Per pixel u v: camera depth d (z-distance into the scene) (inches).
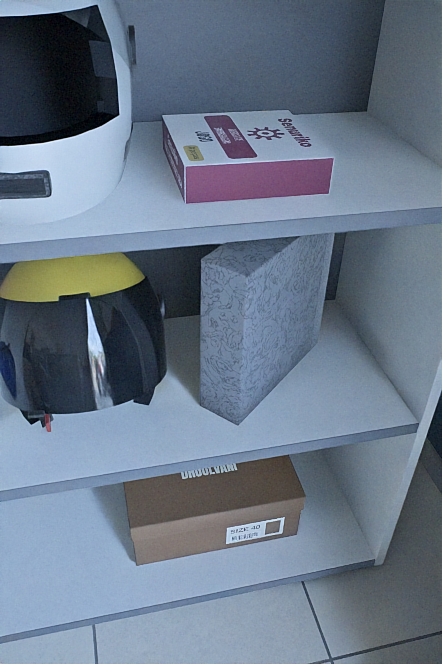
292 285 34.34
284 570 43.79
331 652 42.99
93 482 32.50
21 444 33.91
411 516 52.41
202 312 32.43
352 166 30.56
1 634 39.51
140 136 33.13
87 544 45.03
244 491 43.53
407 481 39.31
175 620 44.55
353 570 48.17
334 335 42.76
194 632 43.88
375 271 39.31
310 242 34.18
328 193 27.73
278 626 44.40
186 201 26.43
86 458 33.25
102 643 43.06
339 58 35.49
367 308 41.11
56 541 45.15
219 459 33.77
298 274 34.47
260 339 33.41
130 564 43.83
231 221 25.36
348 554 44.97
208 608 45.35
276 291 32.78
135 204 26.40
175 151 27.48
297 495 43.38
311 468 51.42
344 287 44.42
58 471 32.47
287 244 31.98
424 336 34.37
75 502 47.98
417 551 49.68
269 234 25.80
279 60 34.77
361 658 42.71
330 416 36.35
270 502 42.79
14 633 39.59
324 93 36.55
